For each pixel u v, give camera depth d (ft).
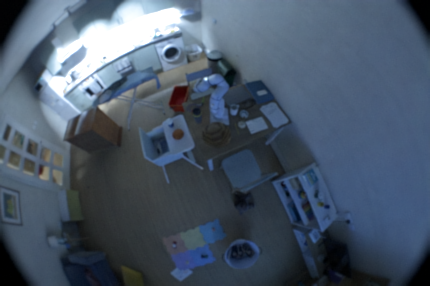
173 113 7.581
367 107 1.709
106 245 4.403
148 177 6.146
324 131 3.348
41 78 2.605
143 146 3.668
